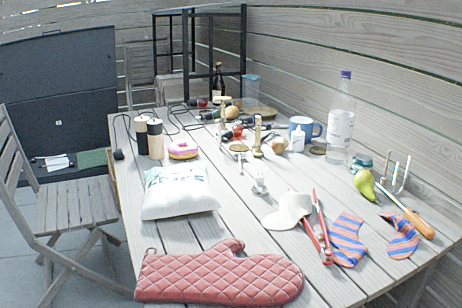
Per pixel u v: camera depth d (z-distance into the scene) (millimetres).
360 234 689
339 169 984
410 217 706
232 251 625
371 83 980
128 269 1570
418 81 798
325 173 962
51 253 1112
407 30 794
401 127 889
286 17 1373
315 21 1190
